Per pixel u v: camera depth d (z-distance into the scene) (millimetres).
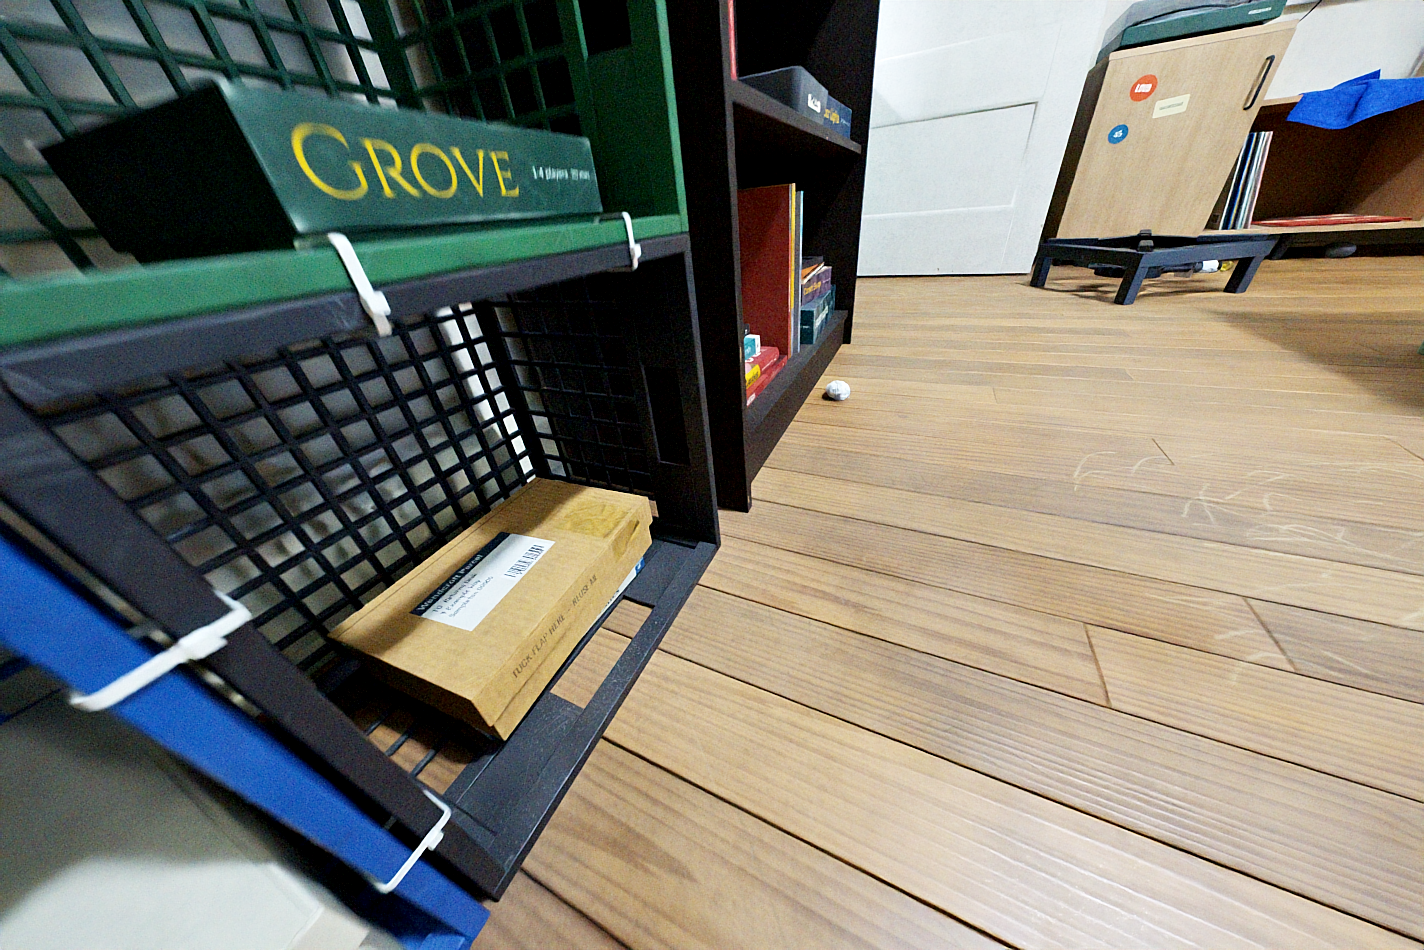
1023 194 1648
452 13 312
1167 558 431
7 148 247
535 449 546
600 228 239
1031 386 818
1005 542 468
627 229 258
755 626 400
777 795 284
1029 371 882
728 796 286
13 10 242
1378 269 1394
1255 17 1396
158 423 312
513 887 255
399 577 466
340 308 138
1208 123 1504
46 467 95
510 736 326
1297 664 331
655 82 274
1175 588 400
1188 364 849
